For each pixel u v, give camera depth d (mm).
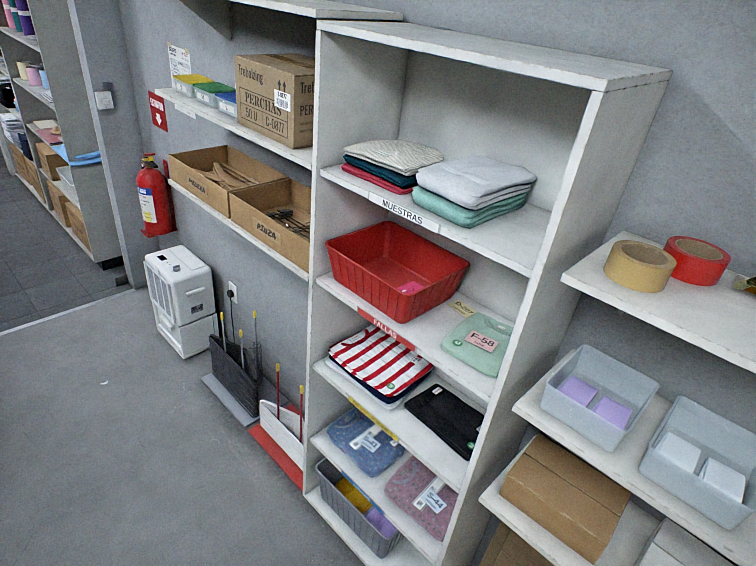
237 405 2450
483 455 1166
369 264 1497
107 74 2547
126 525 1900
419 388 1549
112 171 2786
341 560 1865
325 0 1417
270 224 1525
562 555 1099
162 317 2703
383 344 1621
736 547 796
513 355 962
